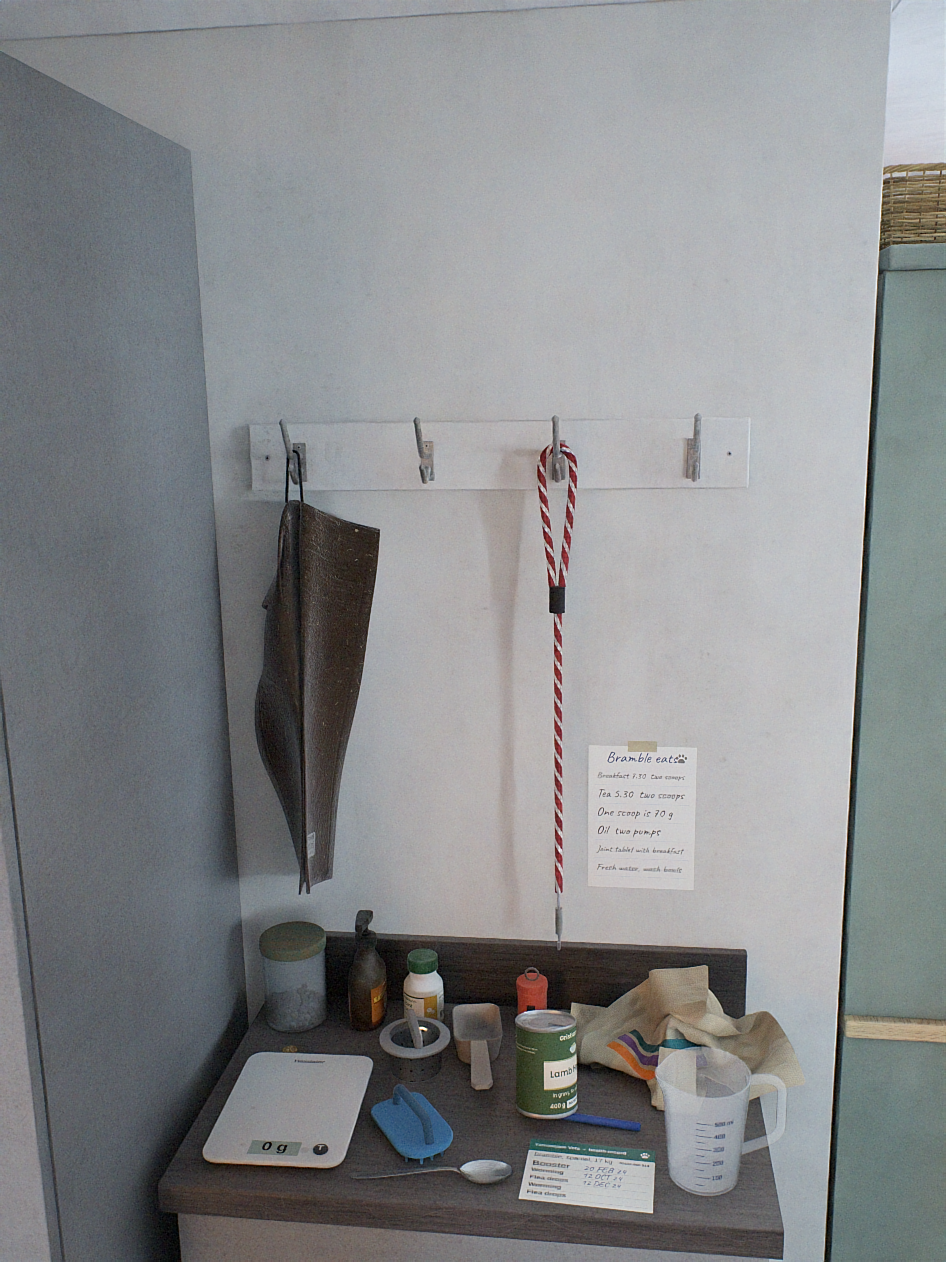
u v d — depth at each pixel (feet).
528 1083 4.612
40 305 3.661
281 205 4.906
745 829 5.238
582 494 5.006
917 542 5.045
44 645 3.708
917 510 5.016
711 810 5.239
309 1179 4.344
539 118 4.701
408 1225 4.225
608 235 4.764
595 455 4.905
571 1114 4.624
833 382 4.775
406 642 5.252
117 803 4.255
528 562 5.101
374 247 4.895
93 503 4.039
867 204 4.614
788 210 4.656
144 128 4.431
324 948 5.575
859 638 5.352
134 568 4.381
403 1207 4.211
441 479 5.012
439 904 5.512
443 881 5.484
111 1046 4.225
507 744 5.295
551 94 4.676
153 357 4.537
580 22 4.605
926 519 5.019
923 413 4.927
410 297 4.920
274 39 4.766
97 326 4.056
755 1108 4.717
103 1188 4.172
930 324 4.847
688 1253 4.176
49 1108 3.771
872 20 4.471
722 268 4.735
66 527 3.846
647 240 4.749
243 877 5.614
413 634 5.240
